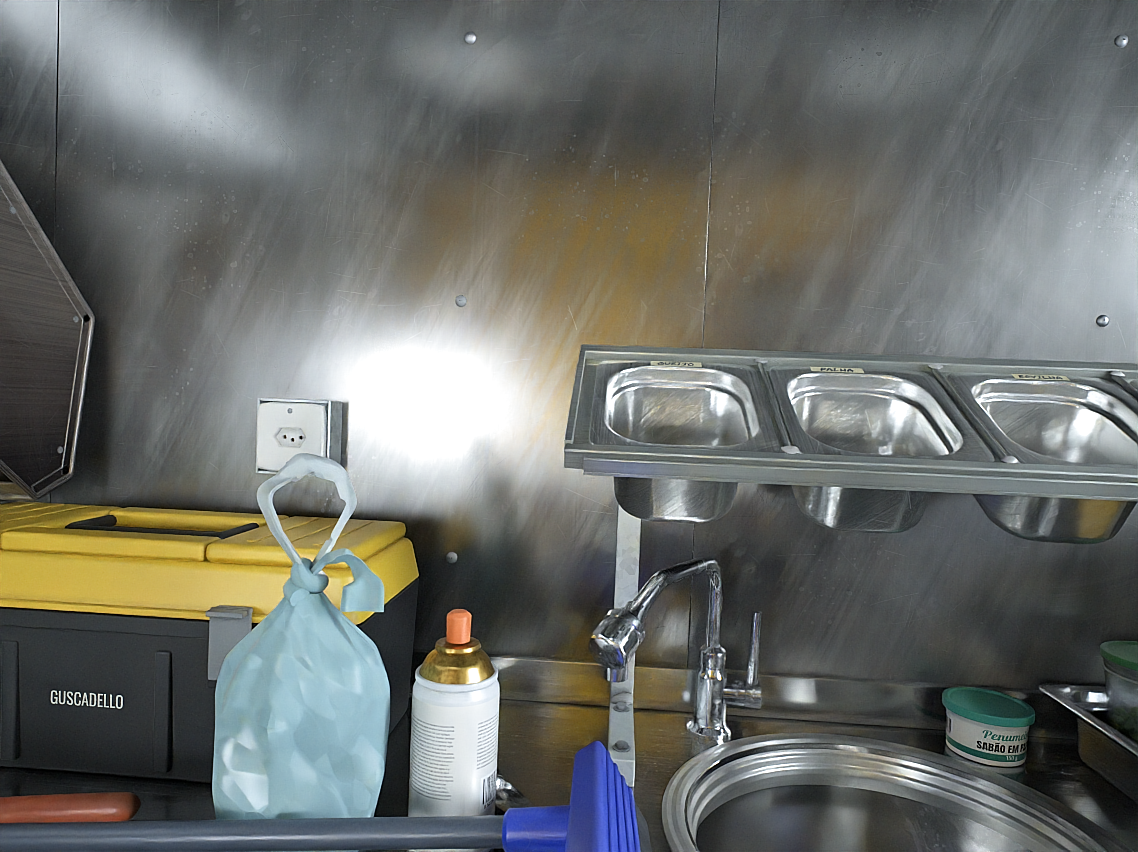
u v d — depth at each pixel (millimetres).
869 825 760
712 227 827
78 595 636
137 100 872
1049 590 813
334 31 852
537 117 838
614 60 830
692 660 845
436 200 850
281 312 868
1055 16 793
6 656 639
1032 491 579
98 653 636
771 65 817
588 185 836
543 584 855
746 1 817
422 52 846
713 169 825
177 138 870
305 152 859
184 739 636
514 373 849
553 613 855
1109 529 643
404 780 660
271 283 867
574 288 841
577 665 843
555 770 690
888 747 762
